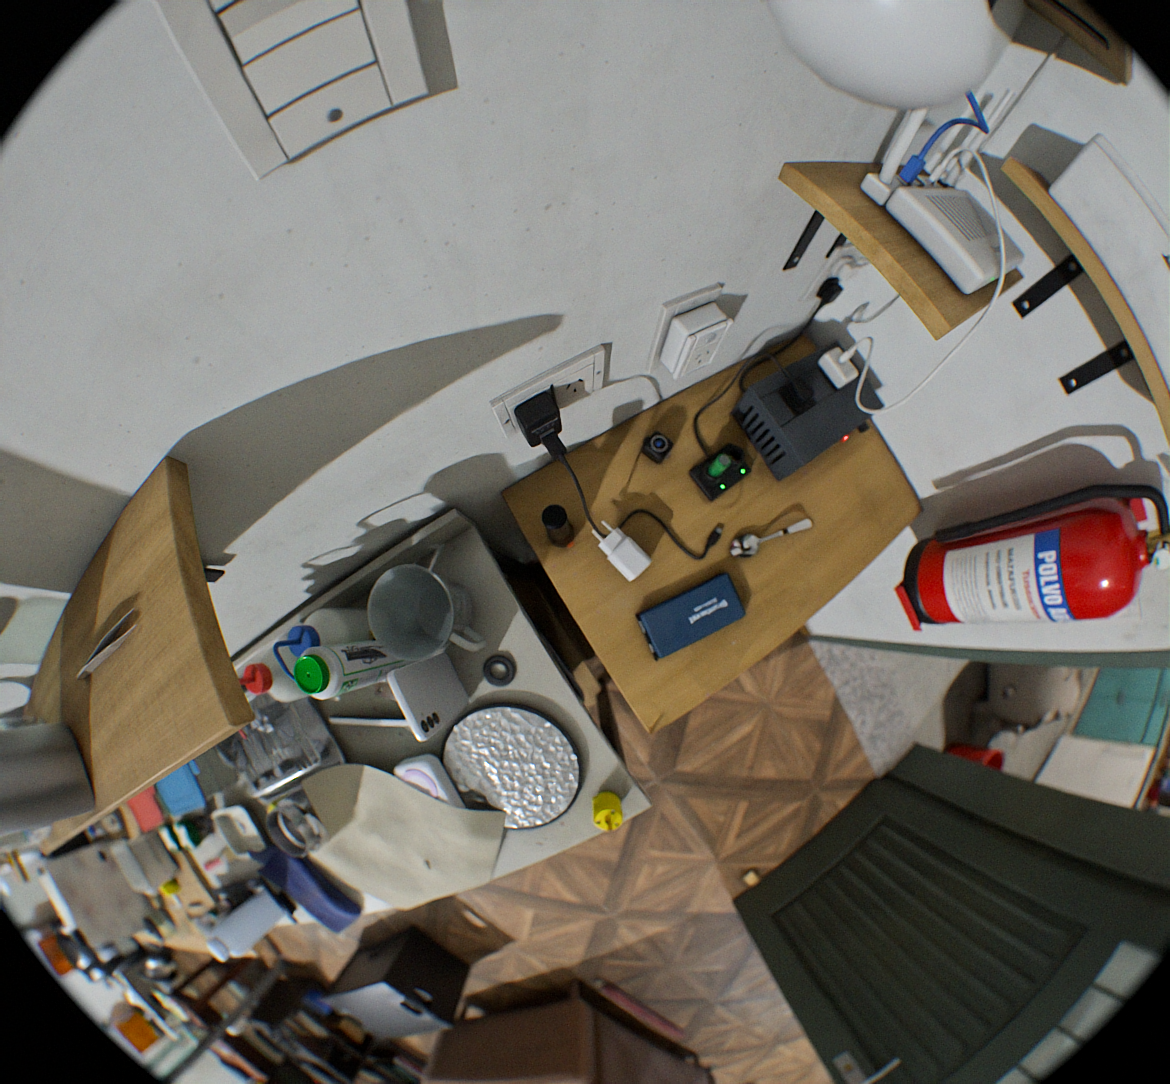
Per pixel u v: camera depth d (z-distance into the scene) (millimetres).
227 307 112
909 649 776
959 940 336
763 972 972
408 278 173
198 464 166
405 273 169
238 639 399
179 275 80
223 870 366
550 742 474
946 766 971
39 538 72
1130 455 174
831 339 591
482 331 249
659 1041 842
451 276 190
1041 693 861
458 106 98
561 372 344
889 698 1263
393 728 475
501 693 494
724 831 1154
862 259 433
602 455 561
